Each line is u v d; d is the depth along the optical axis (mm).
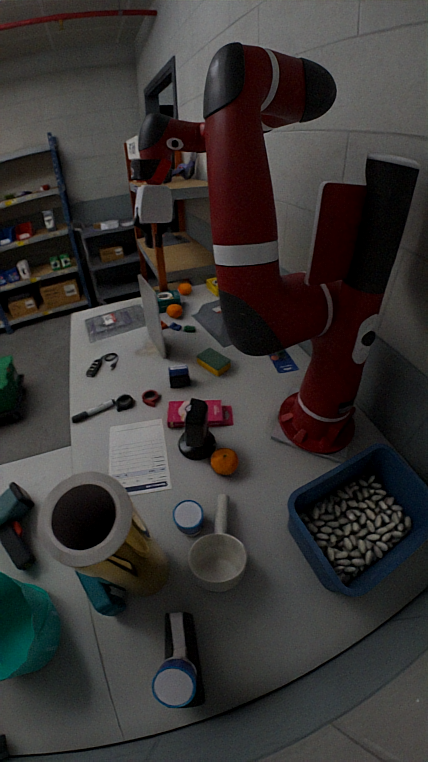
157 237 764
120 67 1843
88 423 752
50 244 2746
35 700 282
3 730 229
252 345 477
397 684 171
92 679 326
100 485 297
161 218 722
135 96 2082
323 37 412
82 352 993
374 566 429
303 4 392
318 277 421
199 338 1032
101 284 3219
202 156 1264
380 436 690
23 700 278
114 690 316
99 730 262
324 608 413
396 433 649
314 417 632
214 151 337
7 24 842
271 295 431
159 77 1412
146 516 564
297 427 690
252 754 157
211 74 283
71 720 268
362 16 307
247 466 650
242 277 413
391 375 629
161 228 746
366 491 548
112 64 1800
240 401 802
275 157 775
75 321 1160
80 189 2508
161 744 231
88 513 339
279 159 761
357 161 517
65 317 2974
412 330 539
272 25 509
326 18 373
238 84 271
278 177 800
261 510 569
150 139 575
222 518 517
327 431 642
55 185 2381
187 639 365
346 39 370
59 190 2134
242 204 357
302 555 492
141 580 346
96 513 350
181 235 1792
